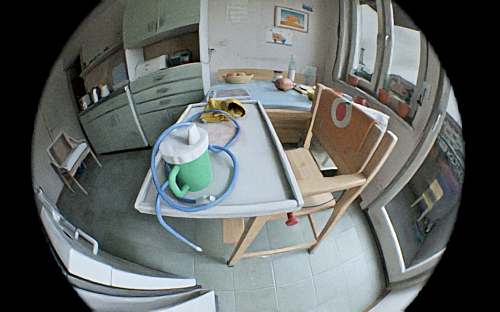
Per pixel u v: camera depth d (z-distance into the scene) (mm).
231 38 1012
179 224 852
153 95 1010
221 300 481
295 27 908
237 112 394
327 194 426
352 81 861
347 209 929
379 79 632
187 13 538
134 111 1073
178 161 160
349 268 553
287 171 239
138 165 1274
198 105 492
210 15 776
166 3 391
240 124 382
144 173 1192
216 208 183
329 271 580
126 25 384
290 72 892
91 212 691
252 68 1239
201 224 873
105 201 848
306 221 894
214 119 397
